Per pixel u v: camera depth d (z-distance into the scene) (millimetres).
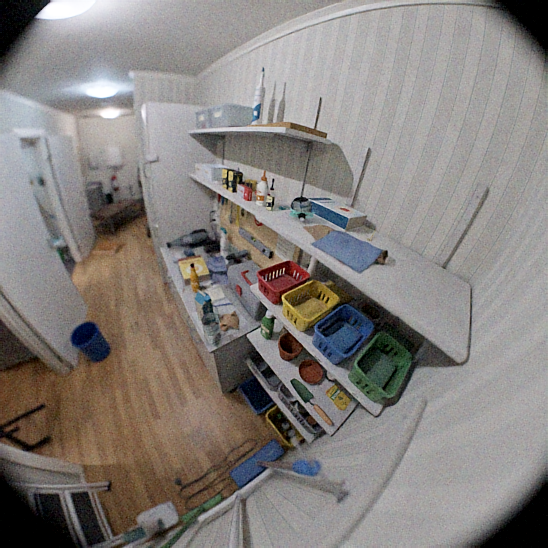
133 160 4137
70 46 426
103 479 679
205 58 969
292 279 805
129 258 2762
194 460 993
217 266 1496
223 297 1237
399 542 65
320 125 697
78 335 1308
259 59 794
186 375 1531
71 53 493
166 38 647
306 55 601
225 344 962
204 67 1135
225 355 1036
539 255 166
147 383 1380
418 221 537
